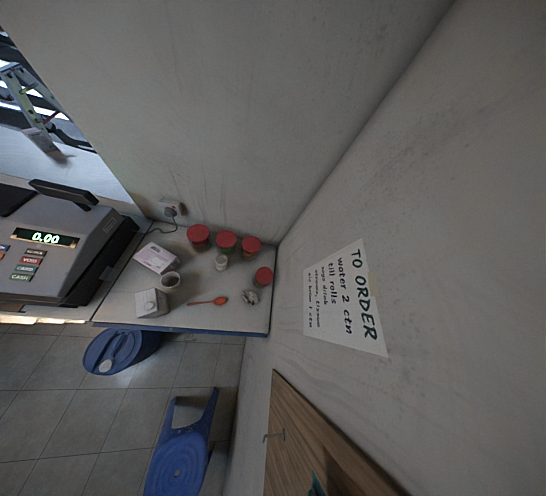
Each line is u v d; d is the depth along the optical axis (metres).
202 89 0.367
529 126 0.149
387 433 0.205
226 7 0.268
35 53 0.335
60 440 0.928
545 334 0.120
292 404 0.422
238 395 1.222
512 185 0.151
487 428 0.135
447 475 0.150
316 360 0.382
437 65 0.252
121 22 0.290
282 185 0.600
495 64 0.183
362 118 0.393
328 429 0.286
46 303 0.531
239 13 0.273
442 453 0.156
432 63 0.261
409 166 0.260
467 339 0.157
